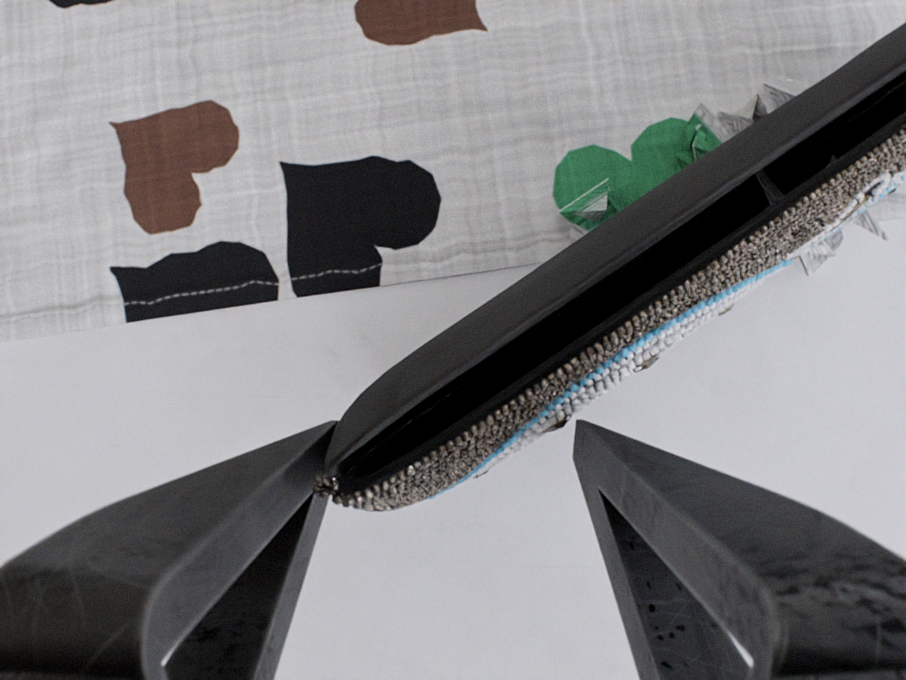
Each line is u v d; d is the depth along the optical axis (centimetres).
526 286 12.7
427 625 21.3
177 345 21.8
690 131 21.8
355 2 22.4
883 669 6.8
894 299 22.1
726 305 13.3
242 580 11.3
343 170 22.0
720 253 11.2
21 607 6.8
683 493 9.7
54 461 21.5
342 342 21.8
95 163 21.9
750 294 22.1
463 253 21.9
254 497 9.7
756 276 12.8
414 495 11.9
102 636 6.7
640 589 11.2
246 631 10.6
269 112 22.1
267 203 21.9
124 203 21.9
